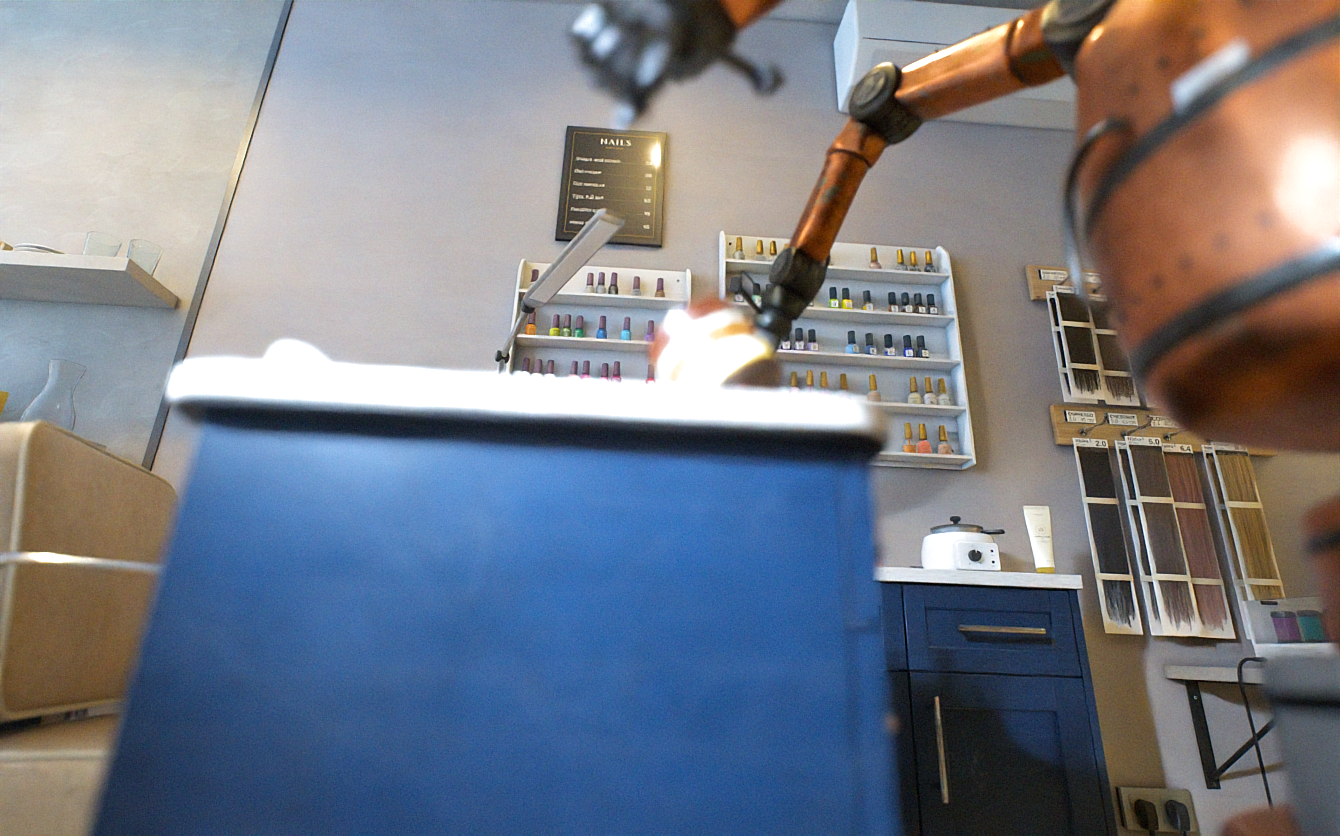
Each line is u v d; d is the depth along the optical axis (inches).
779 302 42.51
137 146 78.42
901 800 48.08
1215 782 61.22
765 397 18.64
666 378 22.01
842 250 78.20
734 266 75.13
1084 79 24.40
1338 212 15.73
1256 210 17.15
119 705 58.77
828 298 75.93
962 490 69.63
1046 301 77.71
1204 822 60.26
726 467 18.80
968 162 84.23
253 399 17.95
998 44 34.80
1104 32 23.37
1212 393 19.34
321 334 71.65
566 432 18.89
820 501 18.61
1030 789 49.01
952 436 71.10
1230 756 62.27
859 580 17.97
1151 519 66.19
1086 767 49.47
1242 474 68.62
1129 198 20.95
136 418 67.49
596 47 16.51
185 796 15.43
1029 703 50.78
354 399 18.01
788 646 17.27
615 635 17.14
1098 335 74.81
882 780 16.36
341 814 15.48
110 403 67.87
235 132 79.82
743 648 17.20
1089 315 74.25
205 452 18.14
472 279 74.85
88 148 77.97
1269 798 53.23
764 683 16.94
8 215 74.46
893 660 51.31
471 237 76.66
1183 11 19.73
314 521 17.69
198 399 17.96
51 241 73.66
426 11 87.87
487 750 16.09
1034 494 69.90
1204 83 18.60
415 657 16.70
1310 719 16.50
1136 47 21.25
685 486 18.55
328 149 79.70
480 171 79.77
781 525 18.33
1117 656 64.79
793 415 18.50
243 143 79.17
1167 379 20.47
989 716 50.56
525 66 85.59
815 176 82.17
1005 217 81.67
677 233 78.31
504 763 16.02
